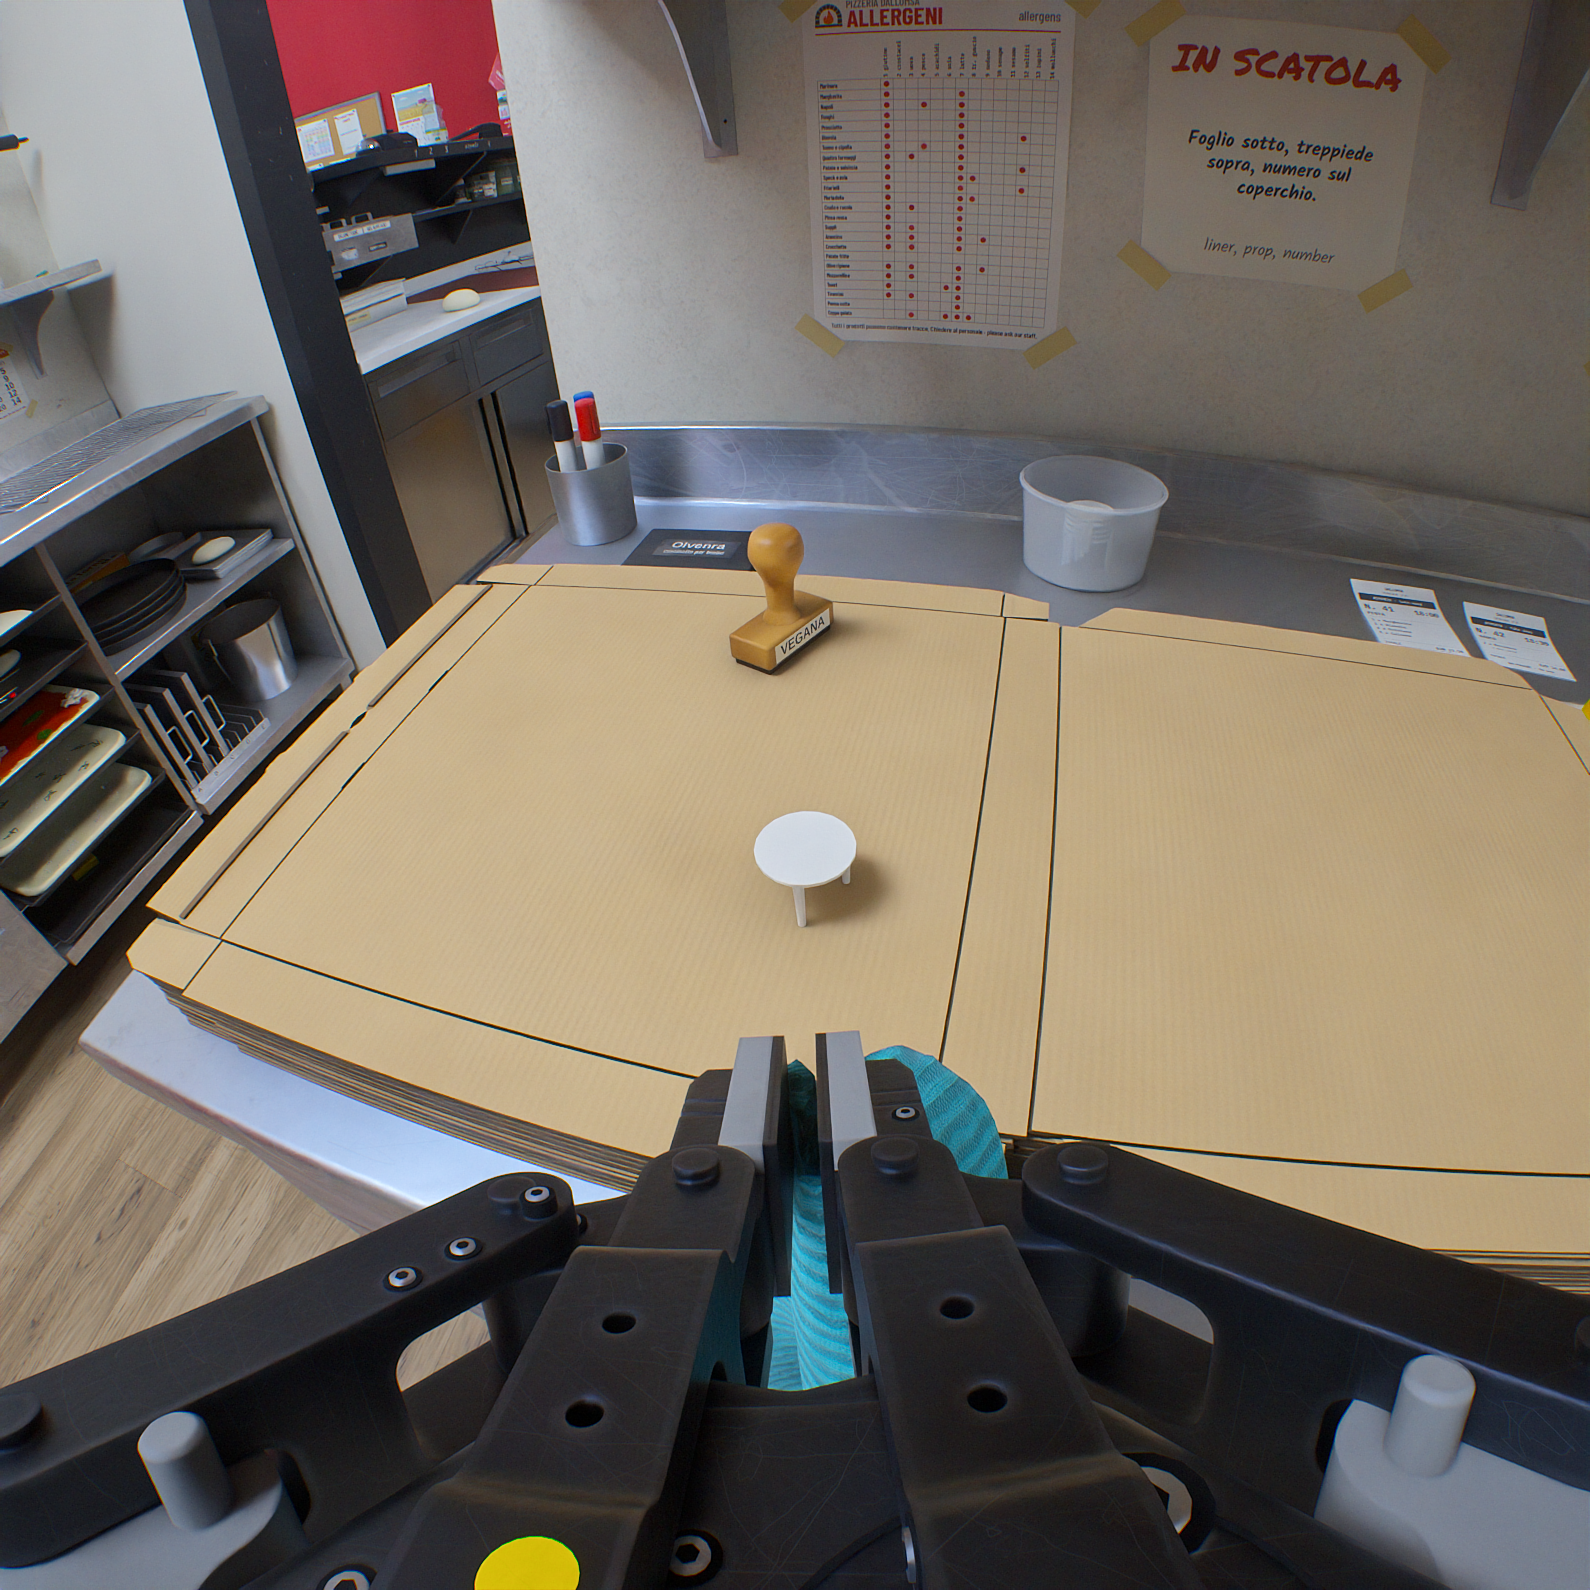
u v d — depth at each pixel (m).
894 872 0.352
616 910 0.345
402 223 2.090
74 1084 1.267
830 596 0.531
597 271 0.697
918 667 0.465
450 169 2.539
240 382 1.576
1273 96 0.469
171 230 1.347
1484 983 0.279
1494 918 0.302
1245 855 0.344
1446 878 0.322
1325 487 0.623
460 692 0.476
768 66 0.548
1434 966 0.289
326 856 0.377
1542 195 0.444
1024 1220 0.076
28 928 1.204
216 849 0.384
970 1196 0.073
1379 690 0.429
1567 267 0.469
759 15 0.521
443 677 0.494
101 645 1.418
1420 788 0.367
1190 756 0.396
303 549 1.829
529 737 0.438
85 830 1.352
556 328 0.744
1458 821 0.347
